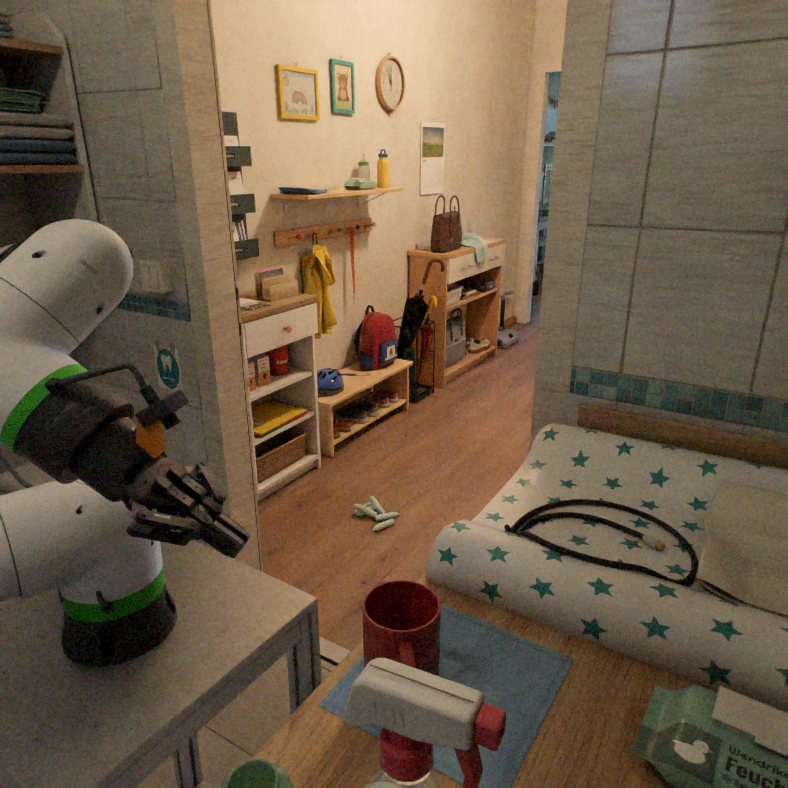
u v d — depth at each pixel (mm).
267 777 595
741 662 664
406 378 3751
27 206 1881
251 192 2815
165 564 1110
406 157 3811
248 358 2739
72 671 887
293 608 1001
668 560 855
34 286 629
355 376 3487
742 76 930
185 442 1895
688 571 832
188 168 1561
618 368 1146
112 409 626
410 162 3858
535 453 1131
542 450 1129
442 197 3983
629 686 693
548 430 1149
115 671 886
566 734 636
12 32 1697
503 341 4984
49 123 1624
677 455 1047
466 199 4570
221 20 2526
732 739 579
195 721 849
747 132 946
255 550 2022
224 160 1651
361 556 2442
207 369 1750
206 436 1840
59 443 602
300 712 661
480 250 4186
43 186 1830
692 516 960
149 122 1578
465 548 819
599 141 1052
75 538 820
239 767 1619
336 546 2504
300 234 3106
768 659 653
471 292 4348
